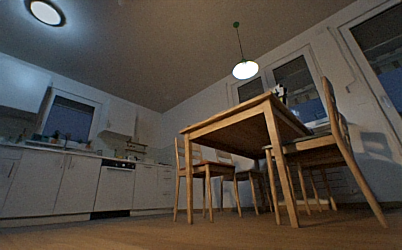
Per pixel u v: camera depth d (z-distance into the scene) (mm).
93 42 2650
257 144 1989
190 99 4139
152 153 4194
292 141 1052
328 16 2480
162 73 3362
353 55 2166
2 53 2732
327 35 2430
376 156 1777
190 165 1435
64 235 1035
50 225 1883
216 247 559
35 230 1436
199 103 3879
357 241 539
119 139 3663
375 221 910
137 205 2947
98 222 1910
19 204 1974
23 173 2075
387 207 1628
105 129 3201
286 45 2818
